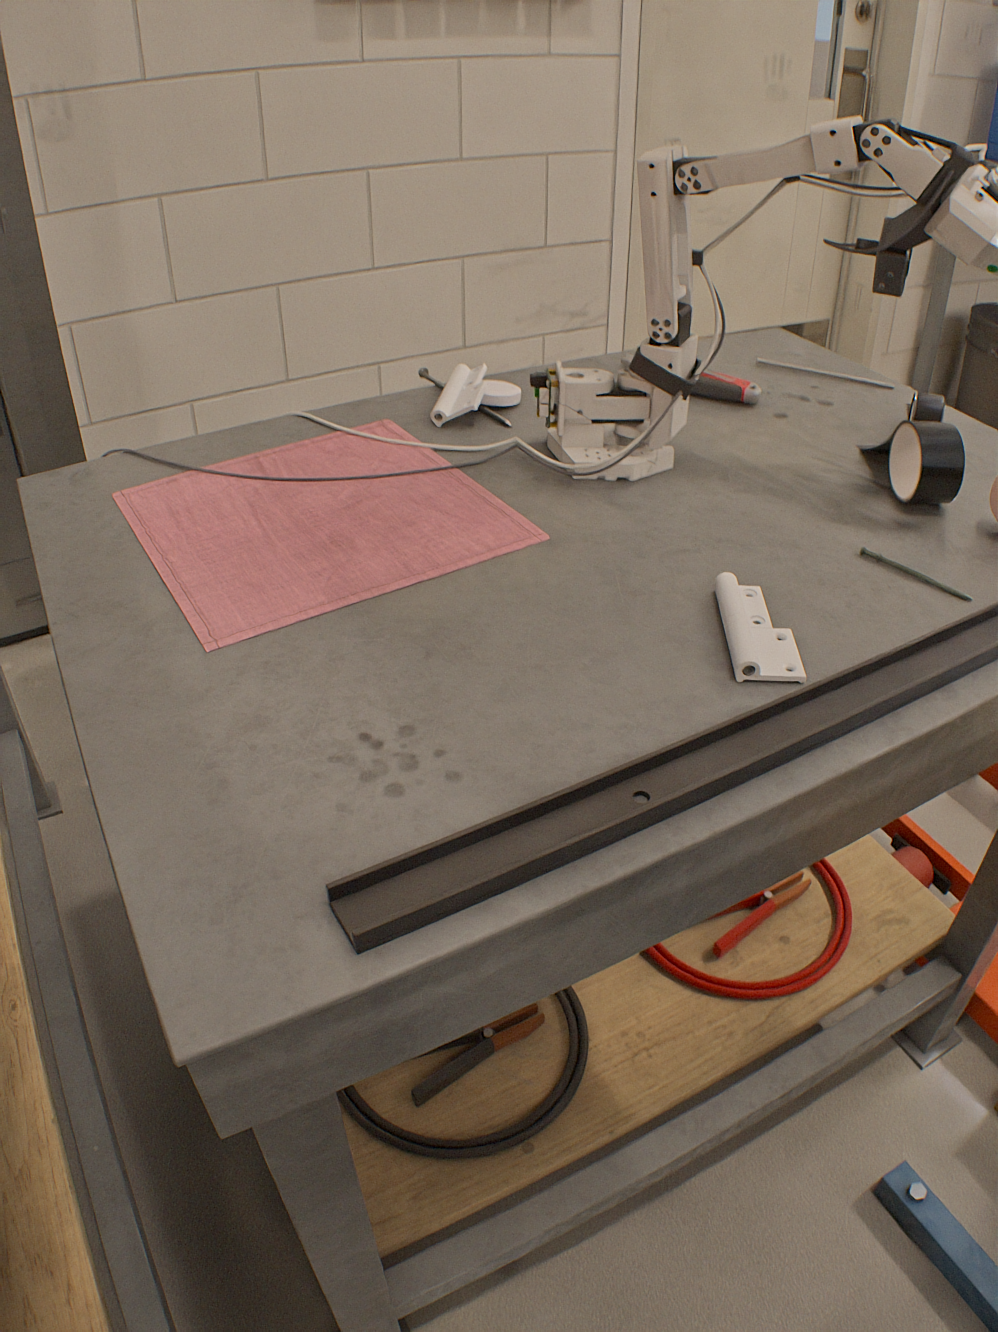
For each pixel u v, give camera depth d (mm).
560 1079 953
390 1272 816
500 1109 934
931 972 1077
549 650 604
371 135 1730
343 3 1563
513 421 888
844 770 518
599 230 2083
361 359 1988
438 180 1845
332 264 1842
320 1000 403
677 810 490
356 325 1940
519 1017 1009
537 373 784
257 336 1851
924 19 2139
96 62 1431
